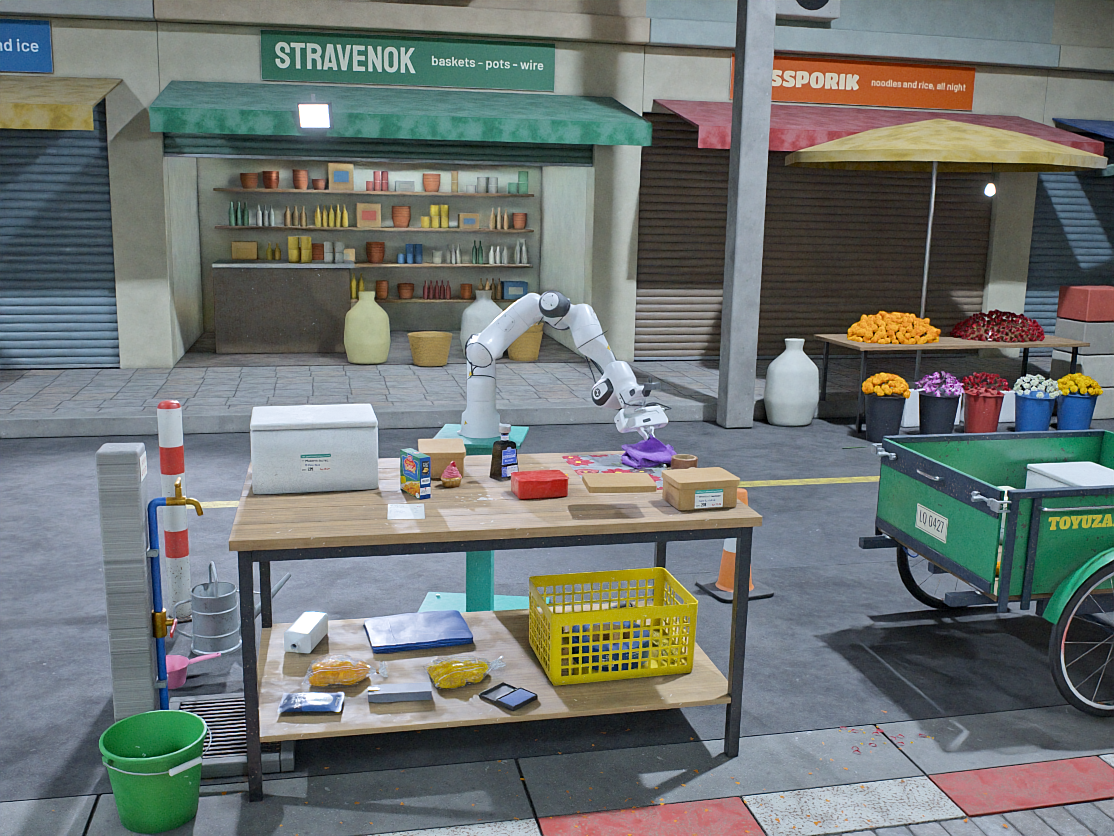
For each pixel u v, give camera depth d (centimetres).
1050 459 429.5
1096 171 969.2
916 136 763.0
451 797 298.4
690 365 1014.3
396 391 848.5
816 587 468.6
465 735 333.3
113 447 302.5
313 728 295.7
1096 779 312.8
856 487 636.4
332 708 304.0
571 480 342.3
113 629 307.7
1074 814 295.0
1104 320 842.0
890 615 437.9
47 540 509.4
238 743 317.7
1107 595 362.5
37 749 318.1
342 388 856.9
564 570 483.9
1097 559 337.7
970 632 421.5
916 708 356.6
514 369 969.3
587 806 295.3
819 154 791.4
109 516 301.0
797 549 519.6
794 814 293.1
